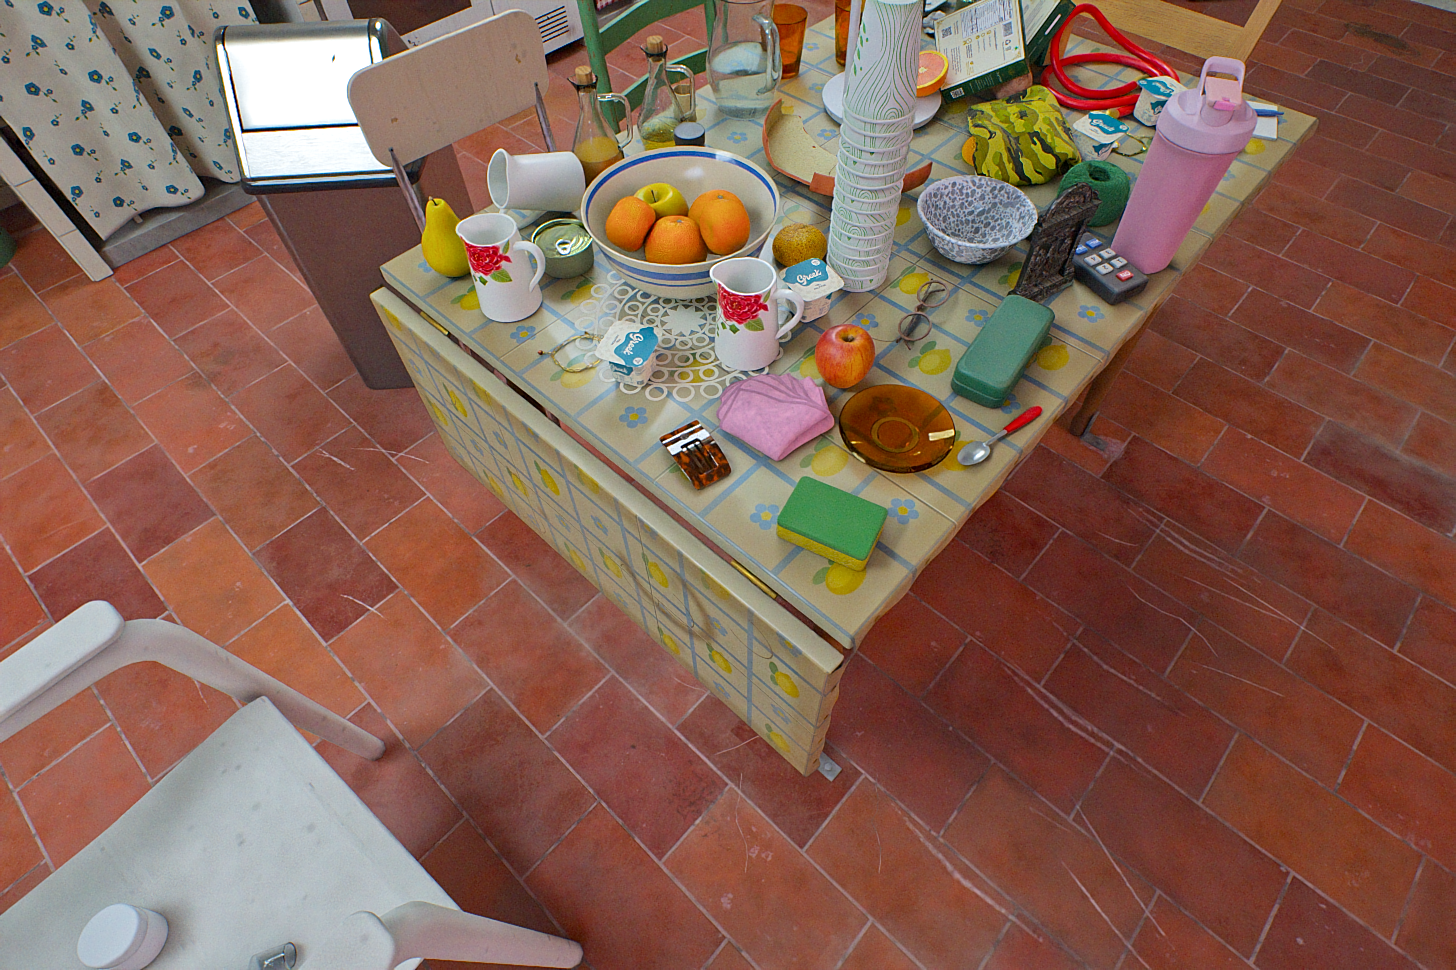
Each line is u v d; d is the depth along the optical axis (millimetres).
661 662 1497
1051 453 1780
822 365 861
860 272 968
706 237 899
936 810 1334
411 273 1025
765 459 837
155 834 943
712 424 867
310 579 1613
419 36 2435
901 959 1207
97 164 2057
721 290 842
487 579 1608
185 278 2180
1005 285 996
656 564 891
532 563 1629
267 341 2028
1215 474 1740
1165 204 918
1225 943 1215
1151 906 1246
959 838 1308
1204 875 1270
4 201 2371
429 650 1518
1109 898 1253
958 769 1373
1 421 1879
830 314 968
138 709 1457
